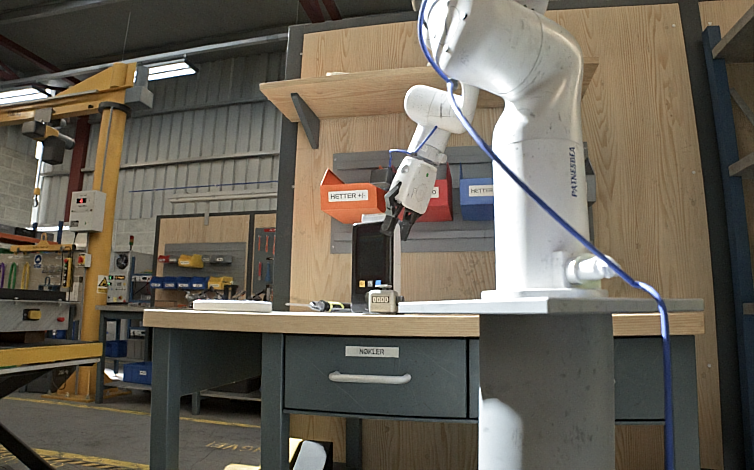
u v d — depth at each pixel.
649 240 1.230
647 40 1.310
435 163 0.982
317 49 1.518
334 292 1.381
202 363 0.930
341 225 1.399
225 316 0.777
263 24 7.264
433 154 0.963
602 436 0.378
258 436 3.099
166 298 4.626
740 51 1.172
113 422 3.229
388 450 1.283
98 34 7.311
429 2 0.468
